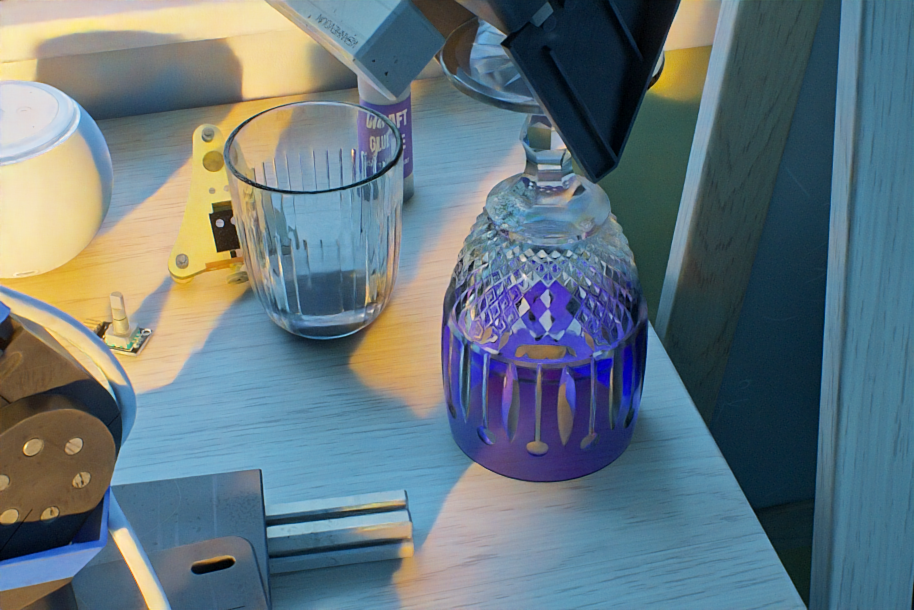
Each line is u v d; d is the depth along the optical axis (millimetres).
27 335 415
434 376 683
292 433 653
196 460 640
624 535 602
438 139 848
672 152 1007
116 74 867
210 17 830
